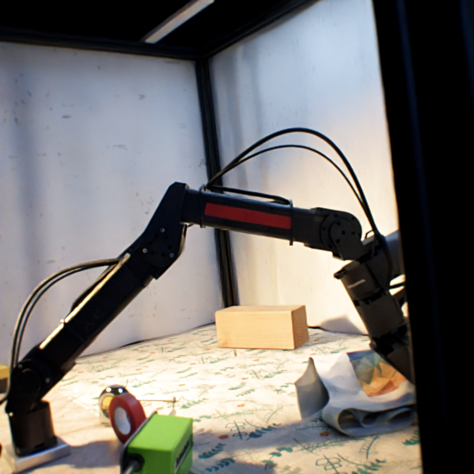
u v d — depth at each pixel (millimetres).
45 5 10726
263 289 1533
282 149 1409
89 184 1390
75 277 1359
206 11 13220
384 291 737
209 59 1617
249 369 1064
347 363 838
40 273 1301
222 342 1264
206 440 735
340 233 716
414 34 147
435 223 148
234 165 758
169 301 1515
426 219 147
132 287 719
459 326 149
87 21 11278
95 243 1391
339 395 781
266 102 1427
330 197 1275
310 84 1290
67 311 1339
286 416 790
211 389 963
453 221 147
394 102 150
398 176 152
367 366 822
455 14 132
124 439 752
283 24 1352
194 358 1204
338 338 1232
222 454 684
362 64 1168
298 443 691
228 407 858
